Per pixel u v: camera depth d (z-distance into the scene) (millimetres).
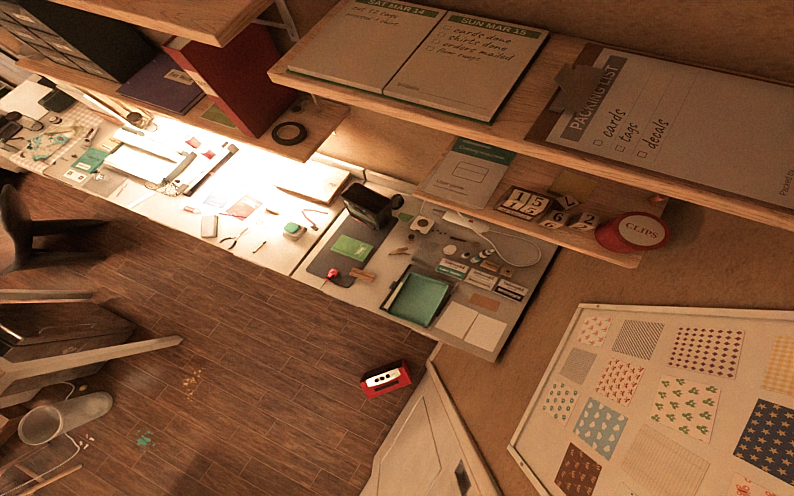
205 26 344
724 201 278
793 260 336
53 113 1268
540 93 331
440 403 1131
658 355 406
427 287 904
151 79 740
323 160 1035
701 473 288
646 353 425
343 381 1669
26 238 1544
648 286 512
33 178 2278
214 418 1648
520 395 658
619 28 330
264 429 1615
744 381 302
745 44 301
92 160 1160
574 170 569
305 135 664
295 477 1533
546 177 568
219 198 1076
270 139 675
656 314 451
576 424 460
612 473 365
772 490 241
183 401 1687
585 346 552
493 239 961
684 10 294
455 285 912
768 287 342
